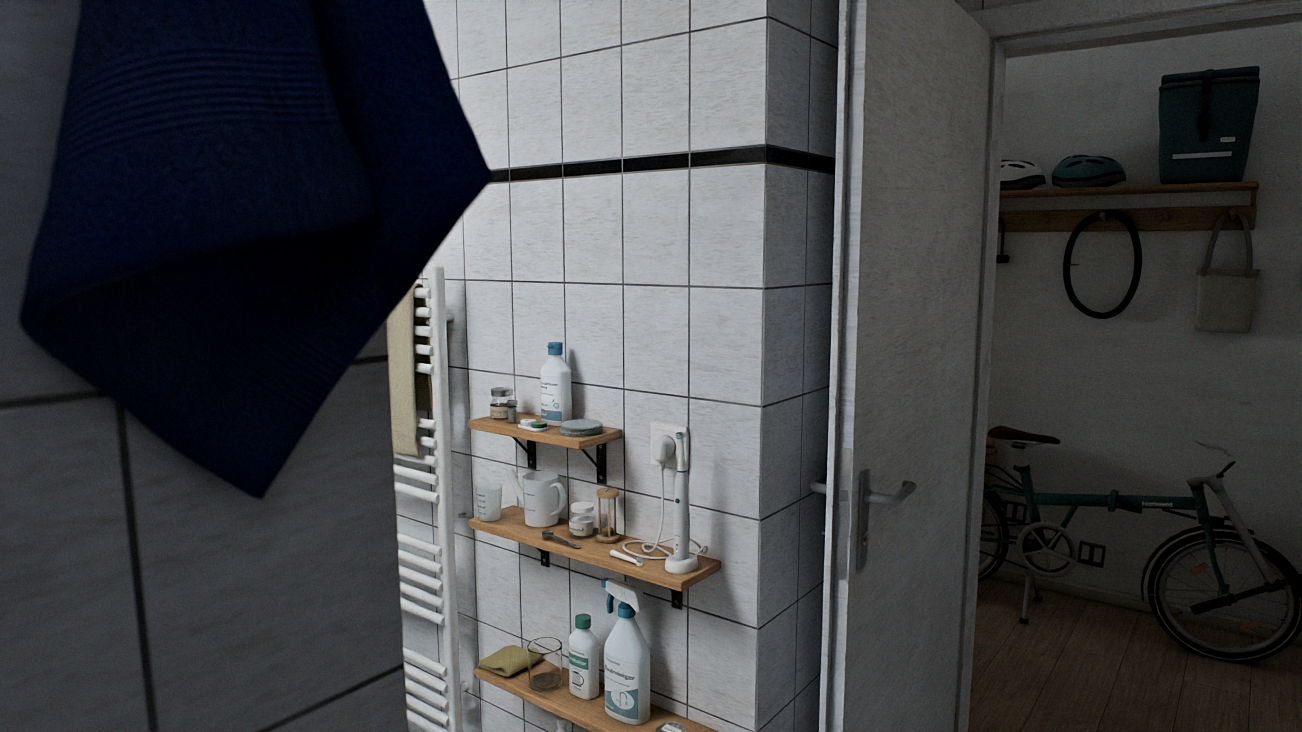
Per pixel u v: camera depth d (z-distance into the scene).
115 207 0.319
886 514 1.564
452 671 1.890
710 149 1.407
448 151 0.416
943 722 2.100
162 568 0.404
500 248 1.751
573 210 1.613
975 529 2.200
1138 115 3.157
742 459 1.438
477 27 1.719
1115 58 3.181
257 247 0.423
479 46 1.722
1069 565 3.183
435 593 2.037
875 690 1.597
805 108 1.436
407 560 1.921
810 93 1.446
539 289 1.694
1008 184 3.272
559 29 1.582
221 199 0.341
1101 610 3.343
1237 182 2.797
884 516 1.555
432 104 0.414
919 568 1.788
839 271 1.347
